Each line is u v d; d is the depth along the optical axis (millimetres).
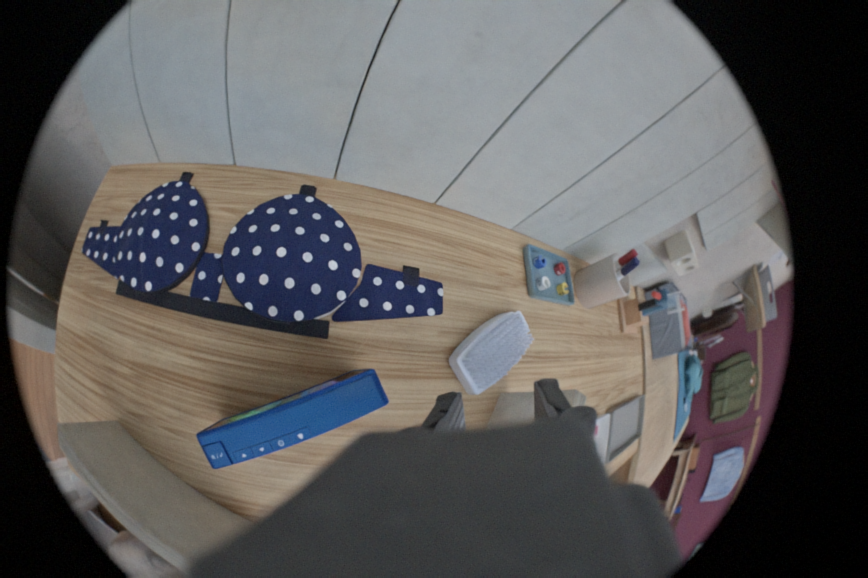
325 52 130
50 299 264
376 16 103
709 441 744
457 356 247
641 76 85
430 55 135
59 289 334
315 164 251
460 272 297
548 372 305
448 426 101
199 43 86
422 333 260
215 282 200
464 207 314
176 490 108
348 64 143
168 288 176
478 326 285
